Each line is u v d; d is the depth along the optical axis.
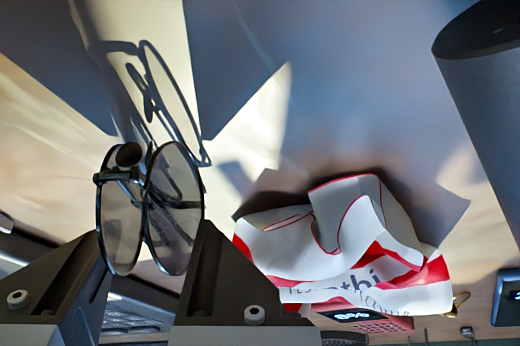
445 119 0.159
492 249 0.266
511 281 0.290
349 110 0.156
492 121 0.092
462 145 0.172
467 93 0.094
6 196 0.229
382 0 0.116
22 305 0.136
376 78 0.142
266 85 0.147
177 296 0.393
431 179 0.196
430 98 0.149
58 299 0.148
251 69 0.141
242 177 0.201
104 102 0.158
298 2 0.118
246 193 0.215
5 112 0.166
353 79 0.143
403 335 0.507
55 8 0.123
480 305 0.380
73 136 0.178
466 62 0.088
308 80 0.144
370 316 0.372
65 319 0.133
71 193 0.223
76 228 0.263
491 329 0.463
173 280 0.349
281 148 0.179
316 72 0.141
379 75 0.141
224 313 0.134
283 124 0.165
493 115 0.091
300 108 0.157
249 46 0.132
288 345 0.122
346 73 0.140
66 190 0.220
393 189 0.206
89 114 0.165
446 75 0.098
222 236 0.172
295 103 0.154
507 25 0.087
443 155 0.179
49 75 0.147
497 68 0.084
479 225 0.237
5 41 0.134
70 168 0.201
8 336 0.124
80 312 0.146
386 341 0.544
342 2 0.117
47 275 0.150
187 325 0.129
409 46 0.129
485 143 0.099
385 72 0.139
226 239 0.170
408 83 0.143
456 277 0.315
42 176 0.208
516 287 0.301
